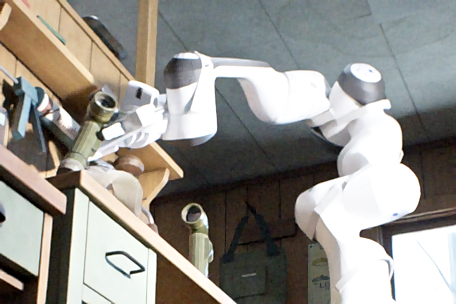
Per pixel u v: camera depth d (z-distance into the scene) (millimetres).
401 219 3648
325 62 3229
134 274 1536
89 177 1415
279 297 3557
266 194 3964
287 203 3903
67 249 1363
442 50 3150
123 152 2192
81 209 1404
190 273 1720
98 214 1450
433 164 3669
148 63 2450
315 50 3167
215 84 3368
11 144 1802
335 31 3069
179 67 1813
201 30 3079
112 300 1454
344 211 1783
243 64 1897
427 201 3609
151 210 4206
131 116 1726
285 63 3240
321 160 3863
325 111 2030
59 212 1343
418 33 3068
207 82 1830
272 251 3611
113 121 1818
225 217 4016
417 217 3621
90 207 1430
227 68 1875
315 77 2018
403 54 3176
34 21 1749
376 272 1716
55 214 1350
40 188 1296
